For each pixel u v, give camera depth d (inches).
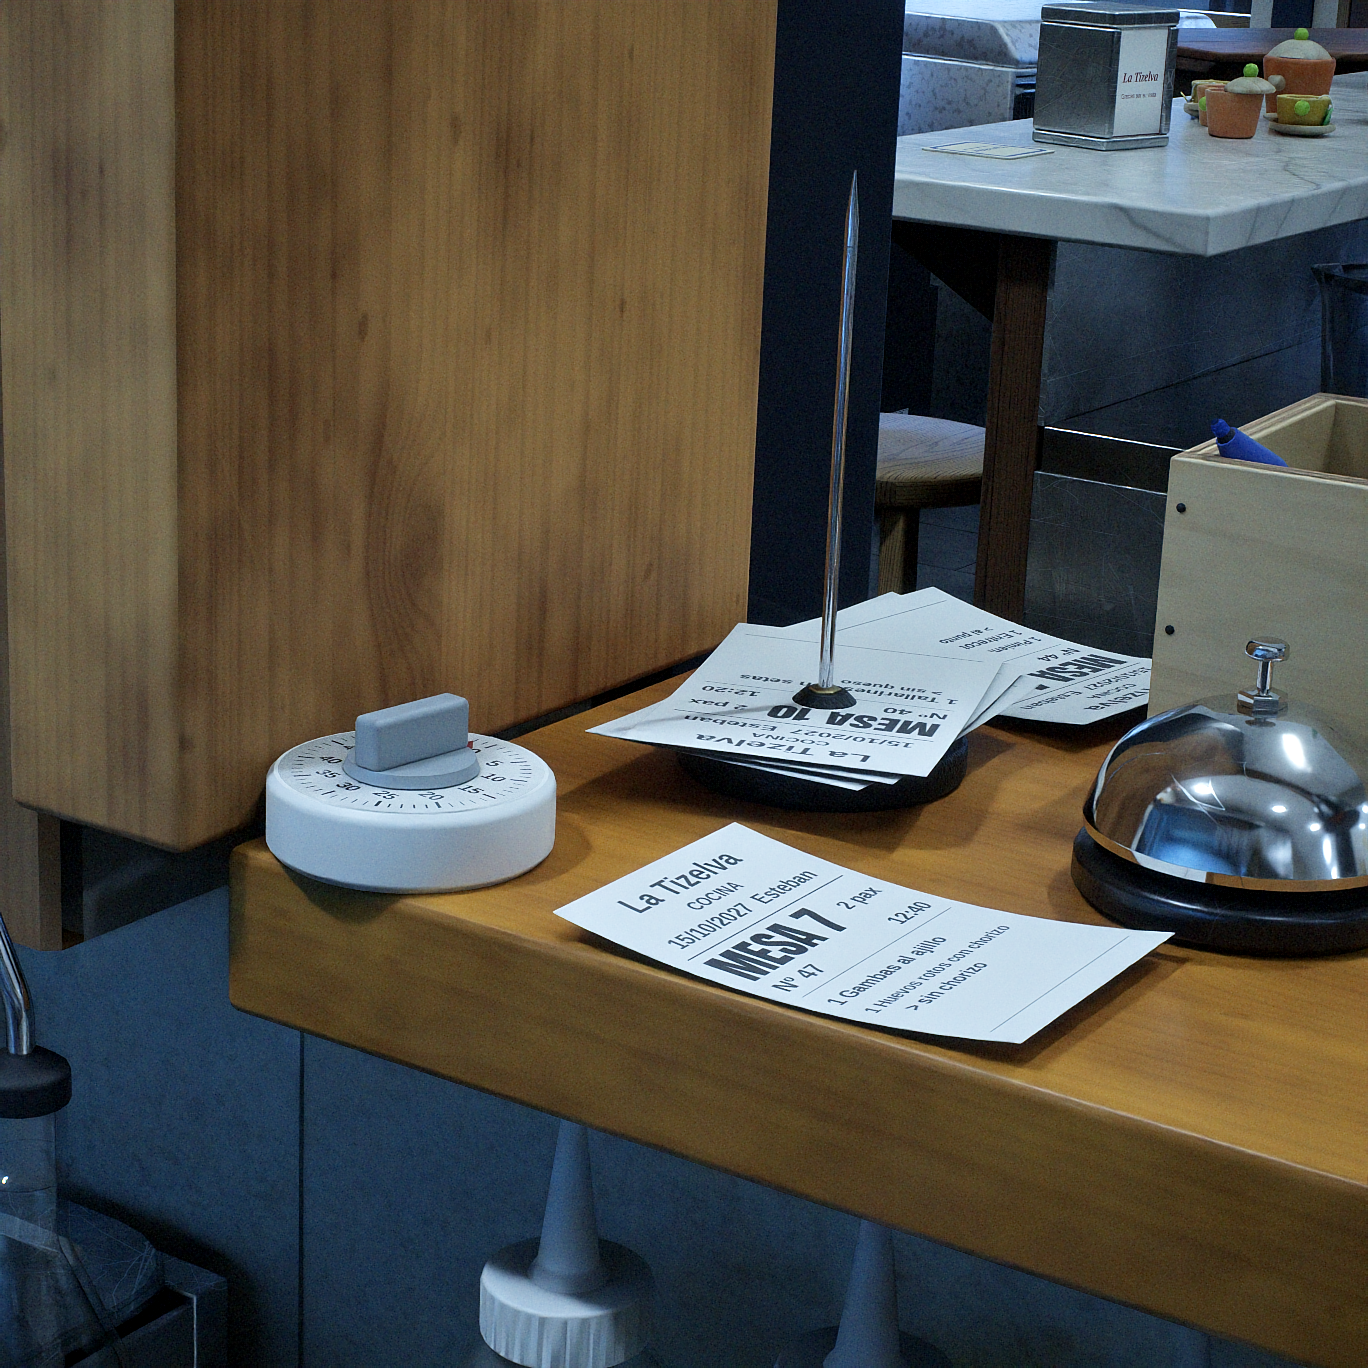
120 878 31.48
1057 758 32.80
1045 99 110.19
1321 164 107.64
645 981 26.48
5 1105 28.35
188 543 27.82
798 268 38.32
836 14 37.88
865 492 40.95
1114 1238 24.29
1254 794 27.21
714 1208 31.69
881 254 40.04
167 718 28.27
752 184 34.79
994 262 103.91
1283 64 119.74
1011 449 100.45
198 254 27.16
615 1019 26.75
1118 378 103.81
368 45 28.58
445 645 31.51
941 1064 24.91
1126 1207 24.16
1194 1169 23.72
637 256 33.09
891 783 29.30
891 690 32.39
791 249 38.08
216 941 35.05
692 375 34.51
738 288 34.98
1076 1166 24.34
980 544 101.92
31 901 30.80
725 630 36.25
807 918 27.63
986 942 27.20
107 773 28.89
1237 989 26.57
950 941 27.24
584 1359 29.33
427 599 31.08
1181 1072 24.77
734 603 36.30
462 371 30.82
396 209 29.41
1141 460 97.83
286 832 28.30
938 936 27.37
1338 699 30.05
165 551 27.80
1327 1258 23.23
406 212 29.55
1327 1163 23.22
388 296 29.57
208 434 27.75
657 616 34.89
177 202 26.85
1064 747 33.19
